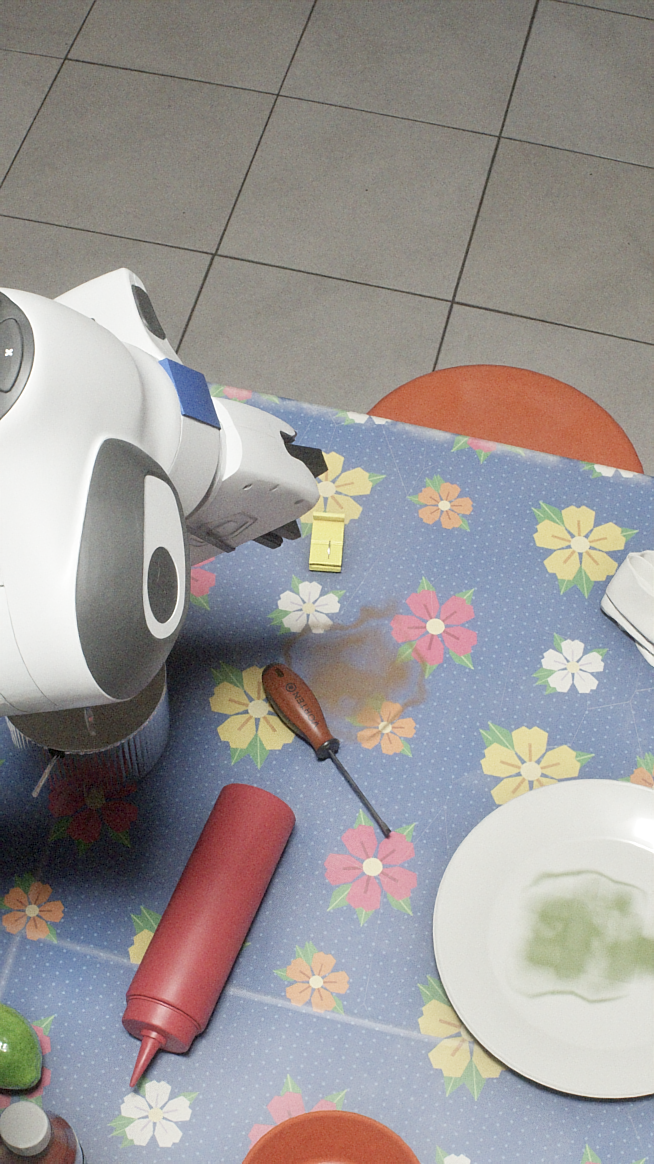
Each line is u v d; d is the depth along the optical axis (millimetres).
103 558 770
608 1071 1140
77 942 1194
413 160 2604
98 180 2574
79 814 1242
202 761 1265
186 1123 1132
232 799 1196
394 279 2484
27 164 2590
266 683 1276
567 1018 1166
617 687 1300
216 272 2486
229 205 2552
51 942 1194
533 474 1395
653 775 1265
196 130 2629
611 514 1378
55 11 2766
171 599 808
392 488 1386
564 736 1280
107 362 798
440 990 1182
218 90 2674
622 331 2445
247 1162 1068
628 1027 1163
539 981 1179
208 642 1314
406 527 1368
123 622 774
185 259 2498
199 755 1267
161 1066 1152
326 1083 1148
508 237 2529
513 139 2634
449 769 1265
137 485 786
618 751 1274
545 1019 1166
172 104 2657
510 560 1355
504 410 1808
